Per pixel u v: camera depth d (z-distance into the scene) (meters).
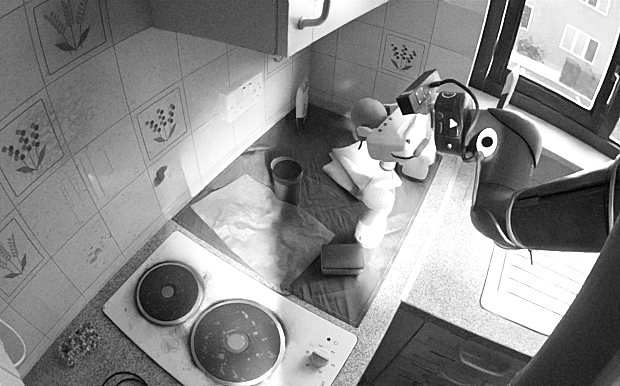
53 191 0.520
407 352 0.926
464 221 0.918
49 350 0.569
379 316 0.722
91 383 0.543
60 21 0.401
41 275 0.534
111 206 0.677
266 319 0.693
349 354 0.657
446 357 0.837
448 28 0.889
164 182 0.814
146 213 0.792
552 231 0.301
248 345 0.650
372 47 1.063
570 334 0.107
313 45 1.172
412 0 0.893
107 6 0.471
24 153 0.435
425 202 0.962
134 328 0.650
